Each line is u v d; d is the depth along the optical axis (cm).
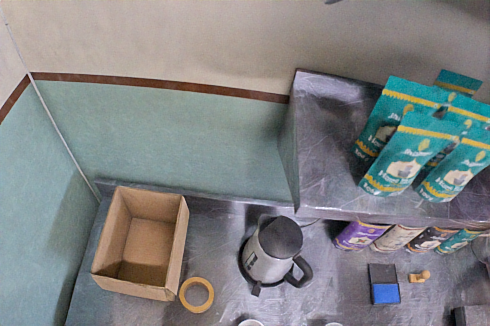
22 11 42.0
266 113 61.1
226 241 91.3
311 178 40.1
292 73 52.0
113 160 80.6
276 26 44.4
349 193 39.3
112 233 74.0
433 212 38.9
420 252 92.0
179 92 58.0
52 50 49.7
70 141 74.5
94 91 58.7
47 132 66.0
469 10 35.8
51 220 71.6
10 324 52.0
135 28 46.0
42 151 64.7
